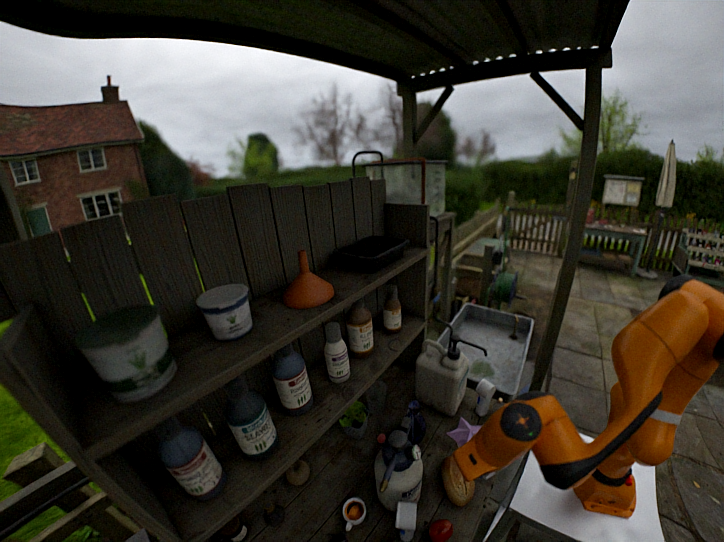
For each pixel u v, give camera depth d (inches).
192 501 16.44
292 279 27.74
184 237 18.44
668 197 122.72
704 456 41.49
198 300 17.11
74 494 22.62
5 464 45.71
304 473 27.77
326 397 27.44
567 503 22.48
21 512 16.32
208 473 16.53
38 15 14.24
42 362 9.09
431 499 25.95
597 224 153.60
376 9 28.76
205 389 13.96
